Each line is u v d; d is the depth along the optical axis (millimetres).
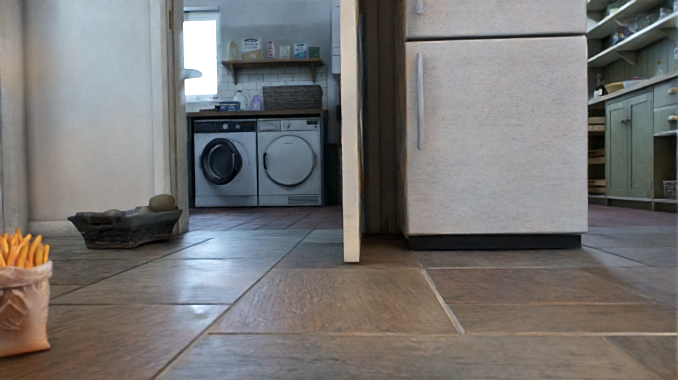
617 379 640
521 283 1226
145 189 2484
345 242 1534
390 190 2420
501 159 1737
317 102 4933
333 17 5143
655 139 3575
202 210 4650
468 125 1740
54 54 2492
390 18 2400
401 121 1966
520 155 1733
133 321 945
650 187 3622
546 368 680
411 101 1749
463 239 1788
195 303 1079
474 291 1147
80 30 2482
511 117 1732
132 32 2468
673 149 3570
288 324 908
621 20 4571
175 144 2519
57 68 2493
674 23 3778
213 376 670
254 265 1554
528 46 1723
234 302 1088
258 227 2843
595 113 4816
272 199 4961
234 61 5269
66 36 2486
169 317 969
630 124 3884
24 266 761
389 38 2402
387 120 2412
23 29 2493
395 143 2413
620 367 679
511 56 1727
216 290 1204
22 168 2471
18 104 2449
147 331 880
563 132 1724
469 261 1562
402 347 774
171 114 2483
